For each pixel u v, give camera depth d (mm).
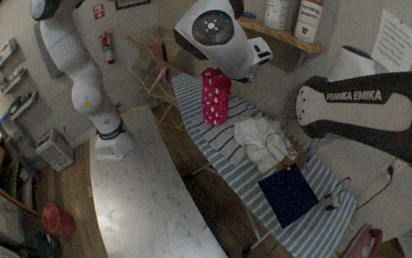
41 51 589
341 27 272
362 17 189
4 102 431
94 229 932
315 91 163
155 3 1119
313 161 531
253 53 309
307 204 415
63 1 122
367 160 358
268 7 355
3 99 405
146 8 1107
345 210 377
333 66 207
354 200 395
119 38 1163
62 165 1231
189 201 491
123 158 588
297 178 481
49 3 87
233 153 553
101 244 855
